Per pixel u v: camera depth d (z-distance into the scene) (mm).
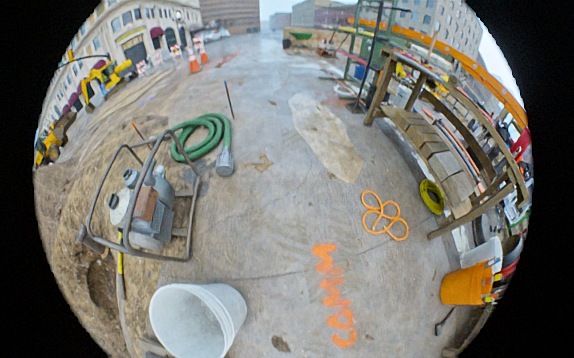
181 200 852
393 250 665
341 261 664
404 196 868
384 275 589
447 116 711
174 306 335
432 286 463
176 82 2420
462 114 2650
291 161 1038
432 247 623
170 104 1715
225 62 2946
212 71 2510
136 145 603
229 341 233
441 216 742
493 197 197
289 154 1075
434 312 337
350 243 717
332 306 528
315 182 942
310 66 2471
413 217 771
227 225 778
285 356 364
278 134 1200
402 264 606
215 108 1490
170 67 4264
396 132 1300
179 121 1394
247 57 3115
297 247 717
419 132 807
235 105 1501
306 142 1148
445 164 628
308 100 1552
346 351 352
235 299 466
